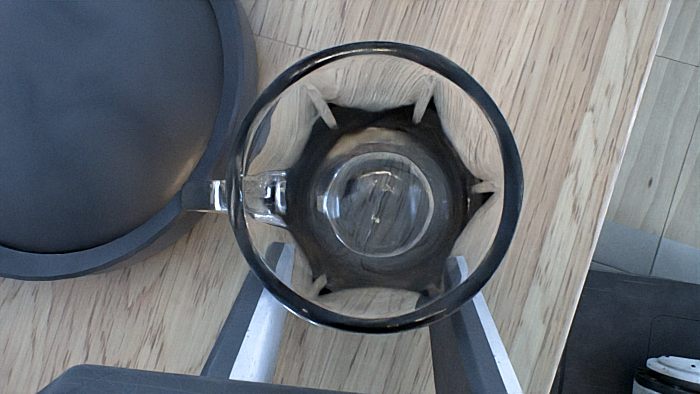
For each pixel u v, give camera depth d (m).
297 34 0.215
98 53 0.208
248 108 0.204
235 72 0.194
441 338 0.115
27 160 0.208
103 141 0.205
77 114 0.207
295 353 0.206
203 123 0.200
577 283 0.195
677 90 1.059
